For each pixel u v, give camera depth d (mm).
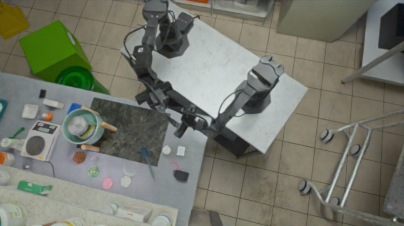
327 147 1982
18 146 1098
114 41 2298
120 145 1133
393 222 1043
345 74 2137
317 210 1863
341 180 1913
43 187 692
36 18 2393
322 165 1947
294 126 2034
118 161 1115
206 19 2326
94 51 2281
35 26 2370
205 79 1245
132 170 1103
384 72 1887
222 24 2306
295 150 1984
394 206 1022
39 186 686
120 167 1108
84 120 931
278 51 2215
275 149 1991
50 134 1115
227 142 1870
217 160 1985
